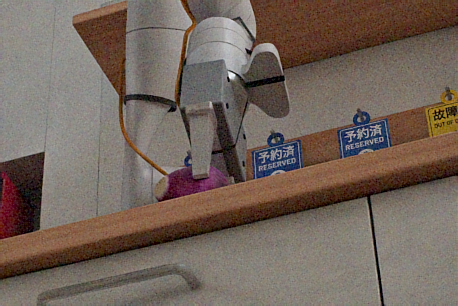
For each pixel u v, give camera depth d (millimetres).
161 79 1596
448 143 1041
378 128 1721
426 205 1037
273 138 1777
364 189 1061
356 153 1708
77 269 1126
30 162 2023
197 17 1408
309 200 1071
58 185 1945
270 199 1071
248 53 1333
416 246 1016
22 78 2125
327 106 1851
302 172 1076
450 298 976
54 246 1124
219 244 1087
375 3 1813
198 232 1104
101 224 1120
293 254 1054
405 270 1006
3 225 1921
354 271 1023
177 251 1099
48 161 1984
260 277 1052
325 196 1067
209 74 1232
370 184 1055
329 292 1019
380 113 1808
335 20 1839
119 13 1811
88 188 1919
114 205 1880
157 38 1599
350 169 1060
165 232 1102
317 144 1795
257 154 1768
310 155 1787
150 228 1099
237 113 1279
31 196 2069
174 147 1908
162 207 1107
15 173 2045
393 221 1039
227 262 1073
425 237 1018
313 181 1066
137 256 1111
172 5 1612
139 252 1113
